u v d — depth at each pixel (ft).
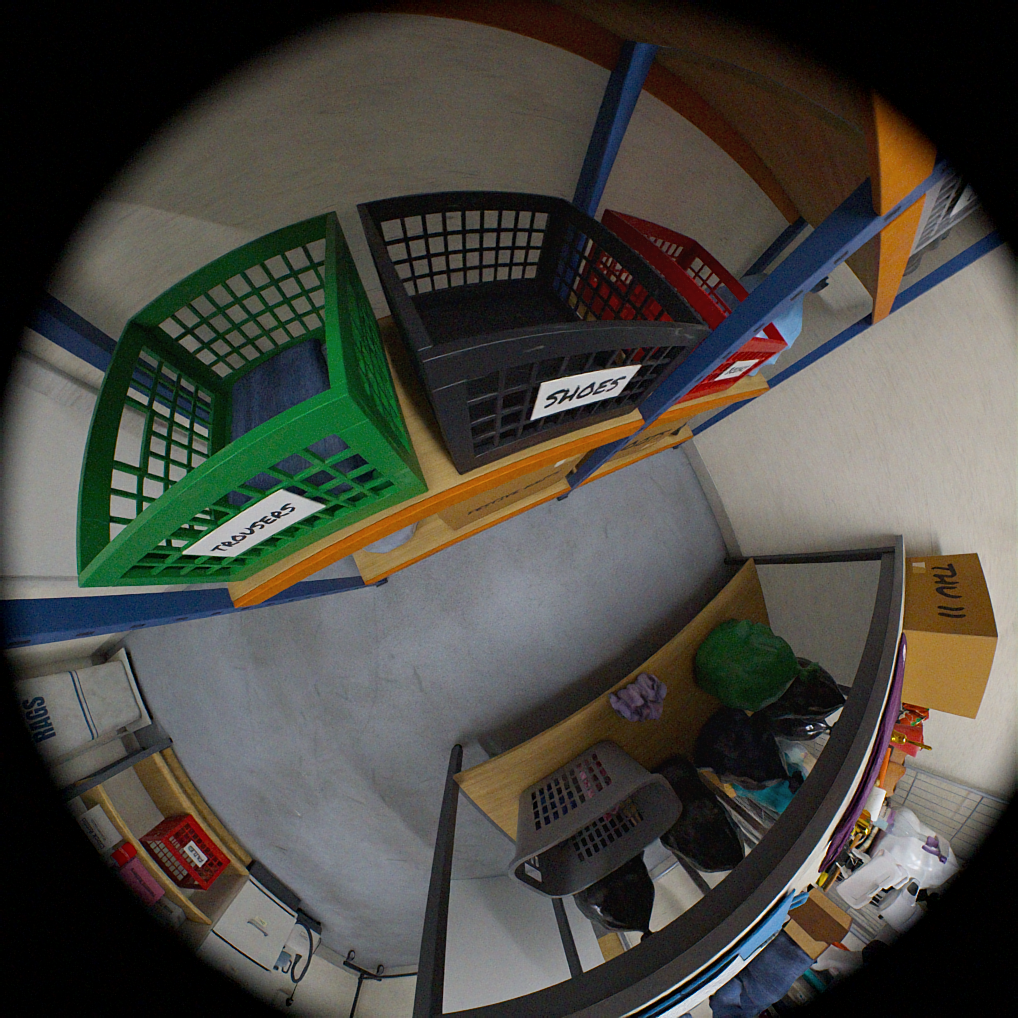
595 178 0.569
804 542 2.417
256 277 0.449
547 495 2.625
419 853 1.866
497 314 1.152
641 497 3.534
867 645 0.877
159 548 0.253
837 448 1.638
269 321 0.664
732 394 1.651
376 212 0.465
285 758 1.743
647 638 3.216
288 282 0.572
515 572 2.941
